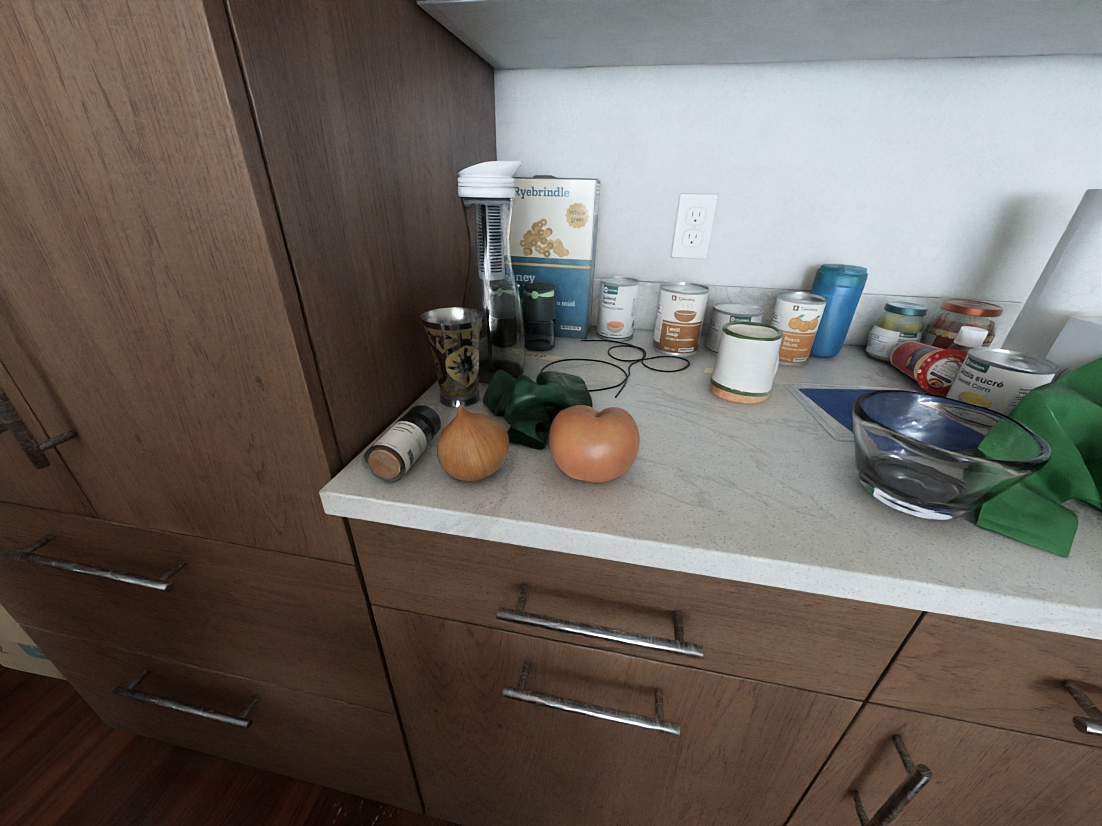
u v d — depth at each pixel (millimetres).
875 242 774
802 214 776
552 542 385
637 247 855
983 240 742
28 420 495
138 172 328
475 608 494
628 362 739
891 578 334
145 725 889
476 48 650
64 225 363
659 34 575
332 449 438
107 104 309
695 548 359
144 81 296
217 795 917
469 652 538
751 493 425
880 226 762
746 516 394
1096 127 652
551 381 496
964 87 660
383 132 464
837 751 486
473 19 537
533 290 726
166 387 428
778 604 402
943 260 766
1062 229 715
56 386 459
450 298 684
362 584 521
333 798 916
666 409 584
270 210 334
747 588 401
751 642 432
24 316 421
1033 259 741
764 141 738
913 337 726
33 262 388
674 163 778
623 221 838
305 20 346
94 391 451
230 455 456
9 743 994
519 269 812
